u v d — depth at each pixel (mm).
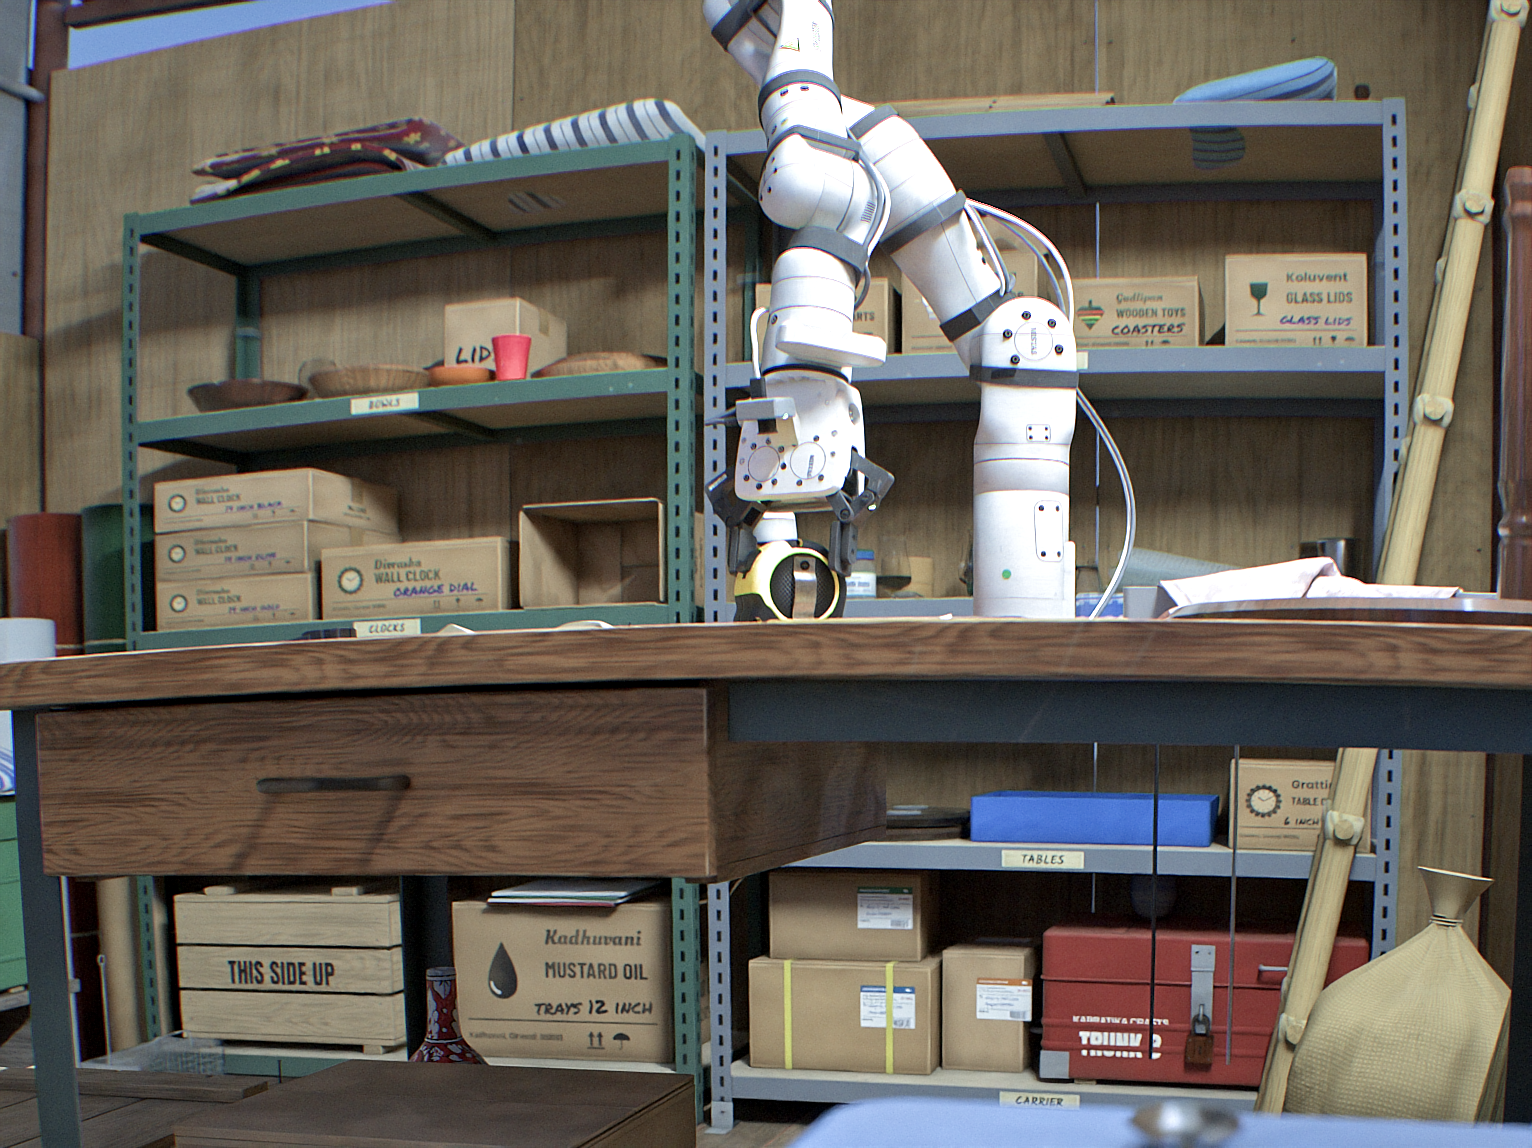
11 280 3665
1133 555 3080
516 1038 3389
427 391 3095
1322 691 1079
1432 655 1018
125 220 3150
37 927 1312
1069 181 3093
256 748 1215
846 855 3105
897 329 3080
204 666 1191
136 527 3274
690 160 2913
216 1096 1809
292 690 1180
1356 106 2657
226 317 3626
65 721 1245
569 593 3338
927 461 3379
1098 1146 497
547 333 3343
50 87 3623
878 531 3428
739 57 1538
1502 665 1010
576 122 2987
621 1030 3346
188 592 3312
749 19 1510
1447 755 3282
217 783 1227
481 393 3074
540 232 3427
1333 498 3230
